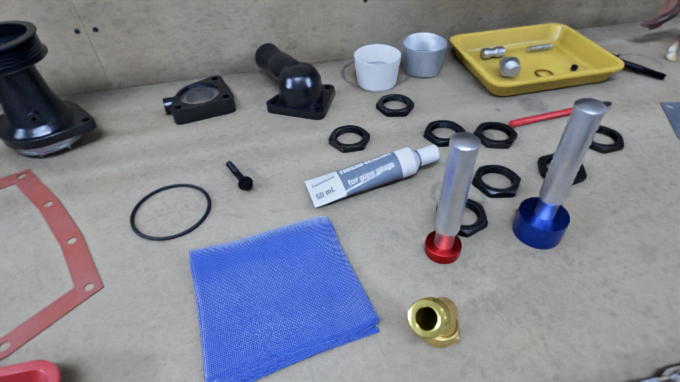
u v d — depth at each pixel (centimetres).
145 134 56.4
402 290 37.6
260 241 40.5
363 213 44.7
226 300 36.5
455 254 38.9
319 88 57.9
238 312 35.7
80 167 51.6
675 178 47.3
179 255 41.2
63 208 46.3
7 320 36.5
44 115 50.5
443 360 32.9
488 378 31.8
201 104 57.3
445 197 34.9
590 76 60.6
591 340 33.7
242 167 50.8
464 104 59.6
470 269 39.1
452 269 39.1
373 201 45.9
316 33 67.3
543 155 50.9
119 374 32.8
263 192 47.5
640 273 38.2
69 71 62.8
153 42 62.7
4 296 38.3
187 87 61.0
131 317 36.4
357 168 46.6
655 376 31.6
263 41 66.2
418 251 40.8
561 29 71.2
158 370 32.9
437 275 38.7
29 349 34.5
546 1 72.4
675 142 52.0
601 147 50.5
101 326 35.8
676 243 40.6
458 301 36.7
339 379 32.0
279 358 32.8
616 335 34.0
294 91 56.3
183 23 61.9
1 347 34.7
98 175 50.4
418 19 69.5
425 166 50.0
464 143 31.3
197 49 64.8
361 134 54.1
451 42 67.6
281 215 44.8
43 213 45.8
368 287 37.9
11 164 52.4
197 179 49.4
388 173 46.0
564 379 31.6
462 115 57.6
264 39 66.1
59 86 64.0
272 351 33.0
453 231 37.3
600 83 62.7
